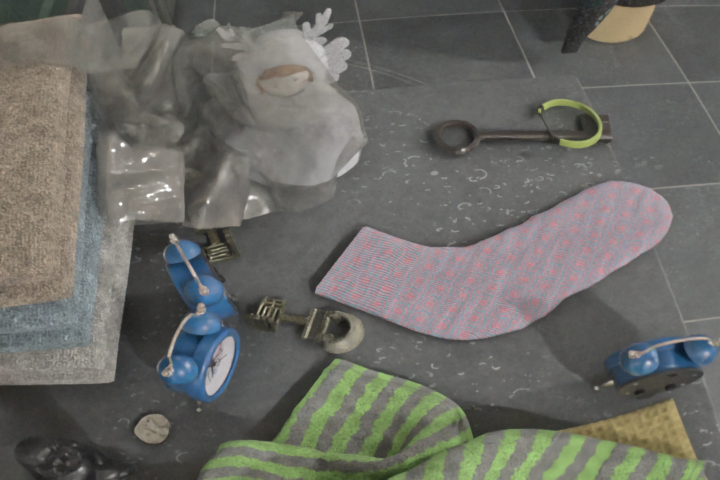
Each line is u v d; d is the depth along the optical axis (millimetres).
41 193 393
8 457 459
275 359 497
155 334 513
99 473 430
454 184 580
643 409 455
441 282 517
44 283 393
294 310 519
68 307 415
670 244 1579
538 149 597
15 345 432
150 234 567
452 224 556
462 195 573
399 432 441
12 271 367
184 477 448
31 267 368
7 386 492
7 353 456
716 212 1624
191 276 470
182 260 467
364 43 2046
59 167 414
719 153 1732
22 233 375
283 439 447
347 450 441
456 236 549
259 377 489
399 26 2085
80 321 438
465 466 389
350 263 531
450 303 506
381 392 466
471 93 641
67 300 417
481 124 618
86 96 519
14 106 433
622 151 1751
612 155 590
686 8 2097
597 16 1754
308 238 556
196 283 451
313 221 565
